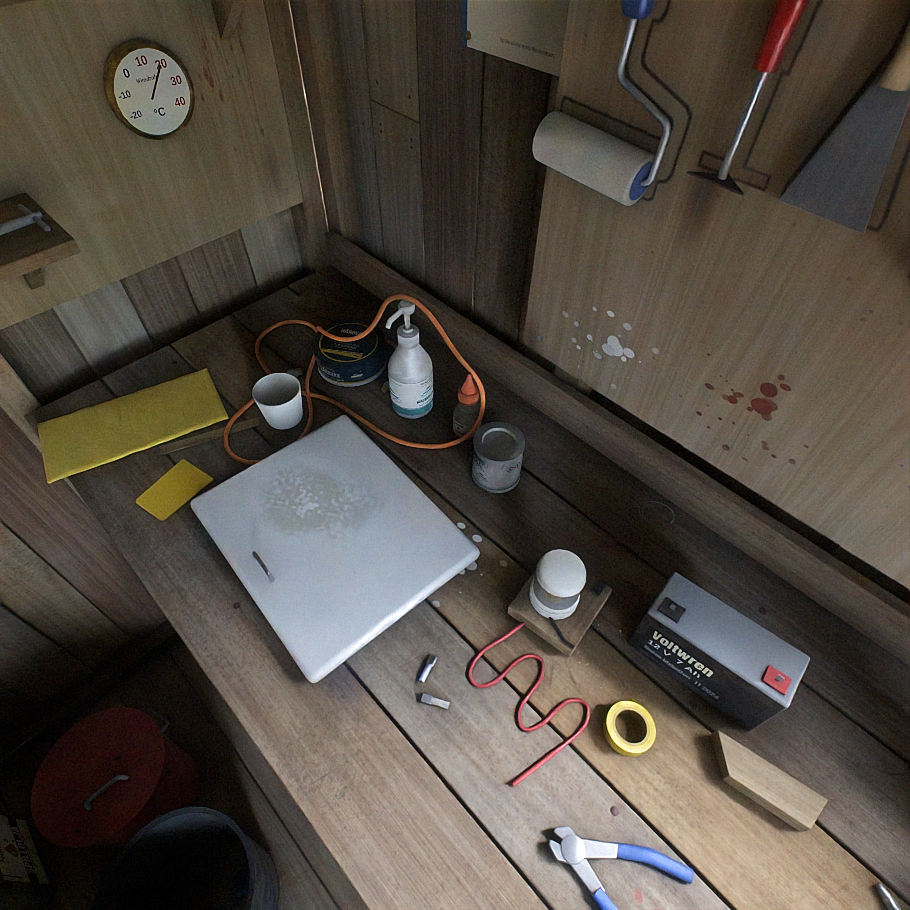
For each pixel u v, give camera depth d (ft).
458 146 2.815
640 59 1.808
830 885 1.874
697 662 2.083
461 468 2.878
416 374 2.843
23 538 3.758
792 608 2.438
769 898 1.851
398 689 2.227
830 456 2.070
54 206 2.666
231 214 3.269
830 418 1.993
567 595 2.168
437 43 2.579
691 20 1.655
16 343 3.079
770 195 1.749
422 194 3.219
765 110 1.642
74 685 4.883
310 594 2.380
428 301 3.326
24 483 3.547
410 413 3.034
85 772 3.767
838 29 1.444
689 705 2.198
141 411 3.084
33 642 4.309
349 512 2.624
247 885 4.096
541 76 2.301
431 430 3.030
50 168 2.577
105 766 3.787
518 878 1.874
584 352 2.669
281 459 2.808
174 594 2.463
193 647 2.325
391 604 2.354
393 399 3.022
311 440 2.882
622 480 2.837
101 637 4.790
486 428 2.710
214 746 4.750
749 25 1.566
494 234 2.962
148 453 2.928
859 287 1.713
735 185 1.729
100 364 3.455
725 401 2.260
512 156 2.613
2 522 3.634
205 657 2.301
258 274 3.860
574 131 1.963
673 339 2.276
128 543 2.613
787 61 1.549
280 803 4.506
